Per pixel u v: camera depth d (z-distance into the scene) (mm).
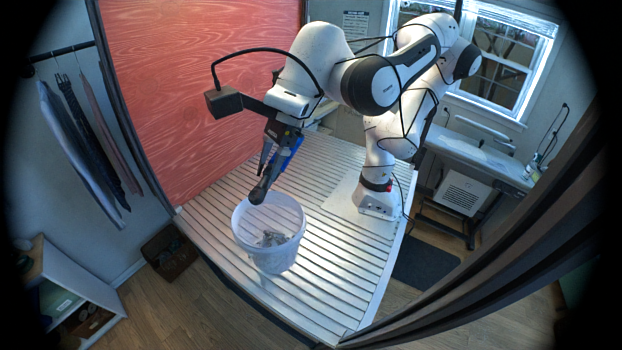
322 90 320
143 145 530
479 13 947
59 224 651
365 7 1462
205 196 813
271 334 1029
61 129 377
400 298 1218
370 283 555
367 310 479
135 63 403
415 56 269
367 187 716
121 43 340
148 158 562
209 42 582
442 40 318
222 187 867
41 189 538
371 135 639
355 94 274
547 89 871
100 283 886
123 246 1098
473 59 351
